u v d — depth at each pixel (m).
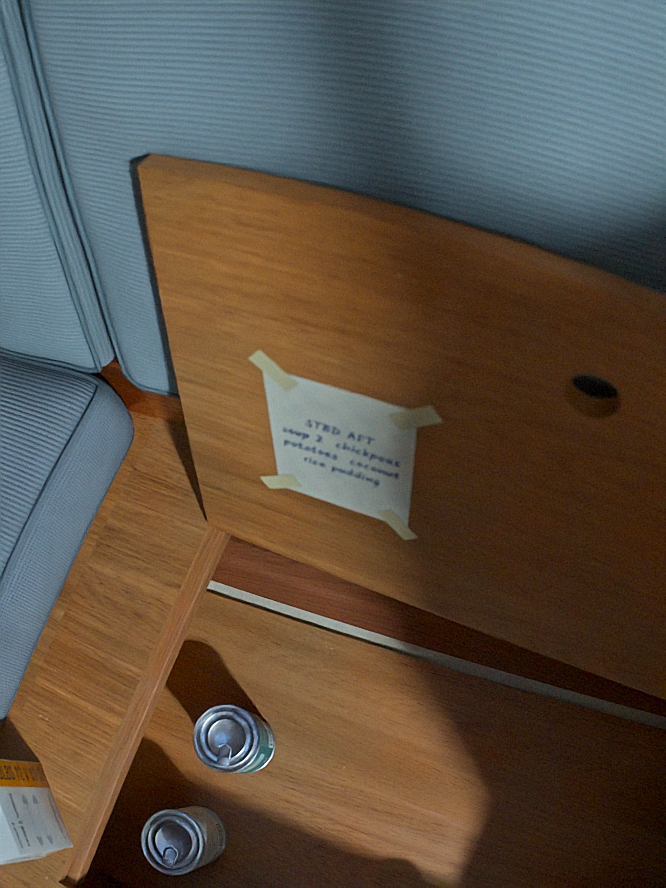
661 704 0.883
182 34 0.311
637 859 0.839
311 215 0.364
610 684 0.890
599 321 0.346
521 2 0.252
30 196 0.457
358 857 0.867
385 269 0.376
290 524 0.636
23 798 0.576
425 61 0.296
